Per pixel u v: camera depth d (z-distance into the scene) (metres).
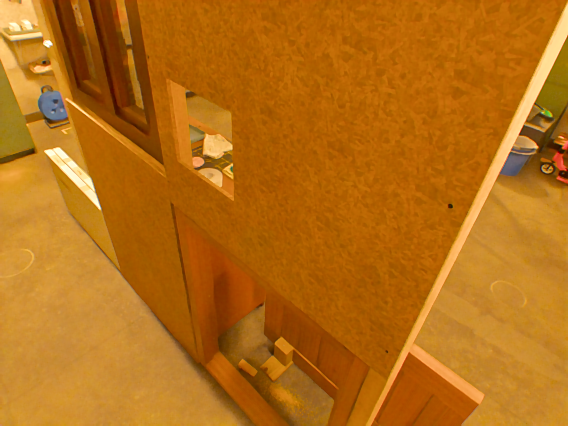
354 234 0.620
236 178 0.805
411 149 0.478
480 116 0.402
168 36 0.758
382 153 0.512
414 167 0.486
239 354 1.780
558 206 2.876
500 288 2.193
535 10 0.330
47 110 3.315
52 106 3.327
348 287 0.691
